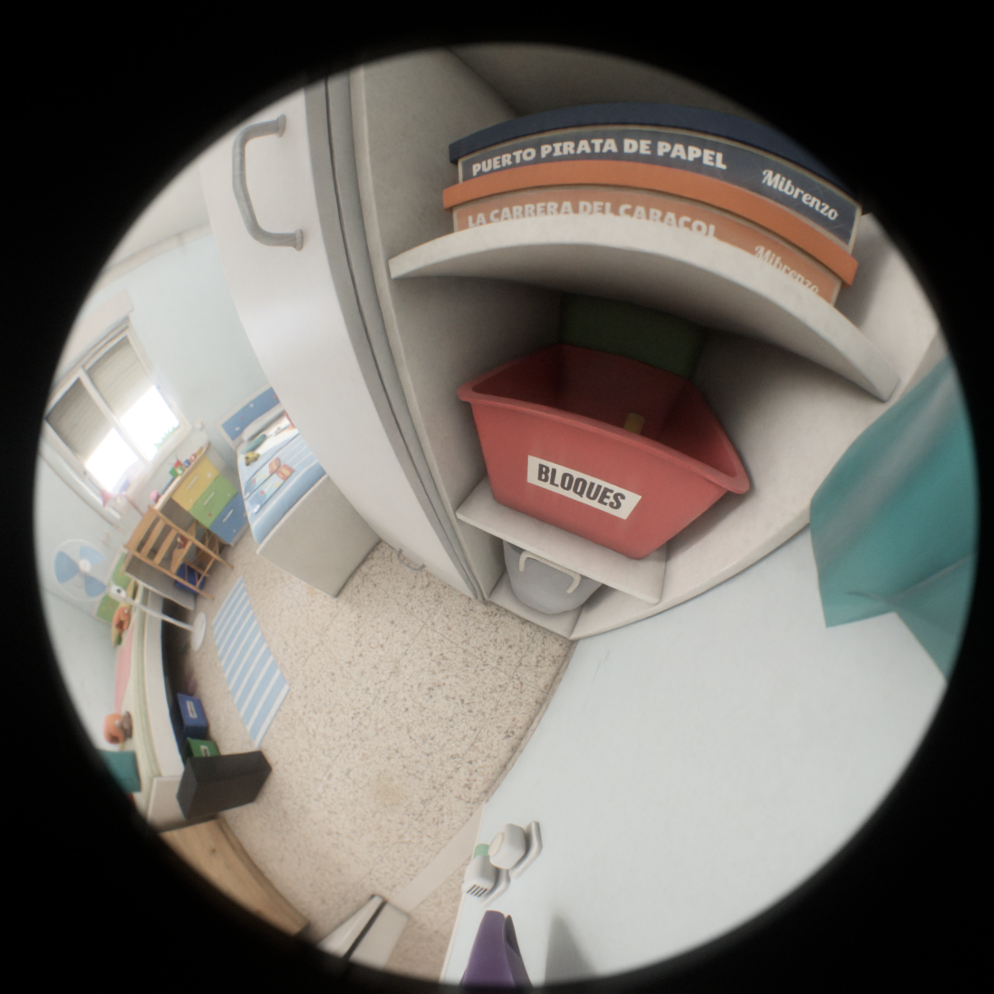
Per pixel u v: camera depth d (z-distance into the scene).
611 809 0.083
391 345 0.146
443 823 0.268
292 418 0.372
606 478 0.202
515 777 0.332
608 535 0.271
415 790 0.352
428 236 0.088
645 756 0.115
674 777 0.068
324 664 0.617
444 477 0.288
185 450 0.535
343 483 0.512
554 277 0.155
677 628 0.210
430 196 0.056
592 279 0.137
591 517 0.261
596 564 0.285
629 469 0.179
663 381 0.331
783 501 0.086
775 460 0.099
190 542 0.503
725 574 0.146
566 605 0.551
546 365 0.359
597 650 0.451
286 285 0.076
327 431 0.290
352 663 0.642
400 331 0.134
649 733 0.137
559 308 0.367
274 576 0.845
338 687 0.569
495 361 0.273
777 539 0.091
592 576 0.284
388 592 0.844
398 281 0.102
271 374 0.250
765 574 0.106
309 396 0.228
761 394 0.115
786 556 0.087
